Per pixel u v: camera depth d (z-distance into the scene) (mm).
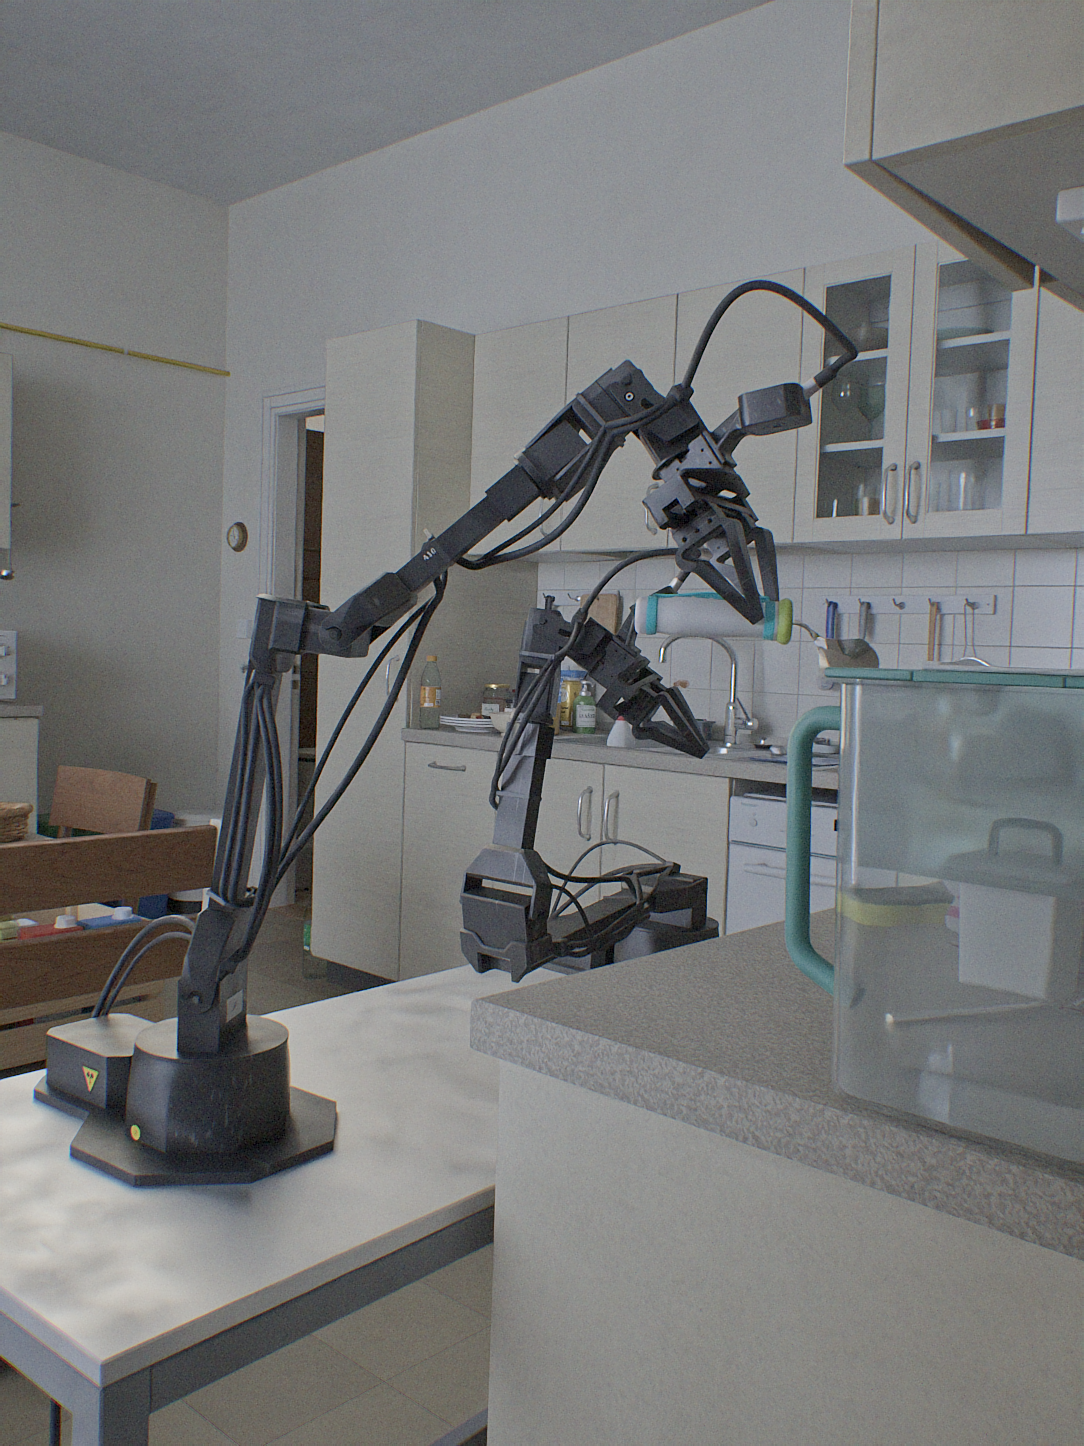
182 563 5429
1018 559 3151
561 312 4187
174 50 4052
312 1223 882
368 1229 876
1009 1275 664
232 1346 777
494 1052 908
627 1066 825
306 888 5819
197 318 5413
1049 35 661
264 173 5095
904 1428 706
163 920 1119
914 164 735
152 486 5303
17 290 4836
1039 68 664
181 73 4215
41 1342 755
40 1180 936
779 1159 759
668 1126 816
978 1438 677
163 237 5274
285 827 5423
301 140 4746
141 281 5212
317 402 5065
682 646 3859
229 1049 999
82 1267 810
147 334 5246
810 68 3540
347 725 4063
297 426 5348
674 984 980
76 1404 724
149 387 5267
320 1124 1040
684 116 3837
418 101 4370
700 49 3793
